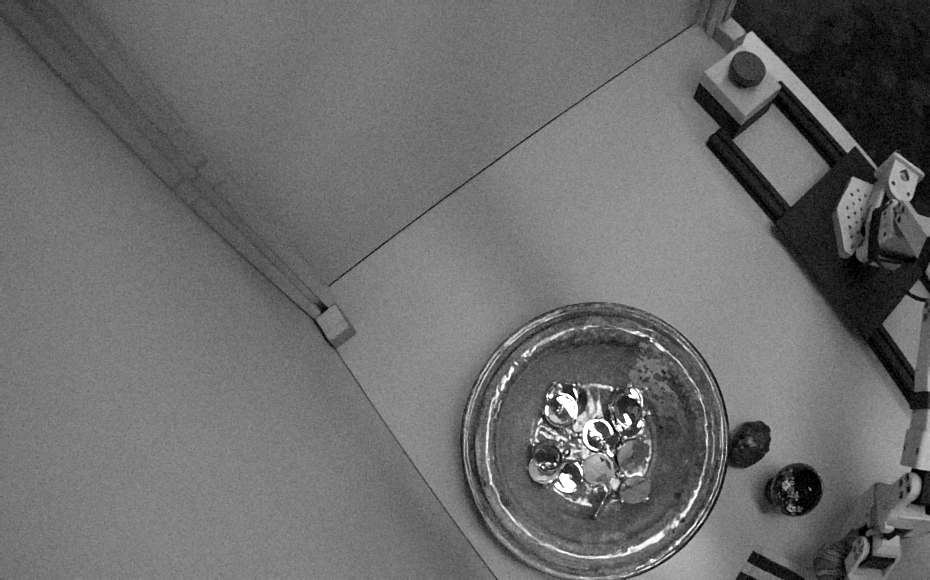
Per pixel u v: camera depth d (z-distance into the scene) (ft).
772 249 2.187
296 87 1.360
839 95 5.664
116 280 0.628
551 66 2.036
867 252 1.897
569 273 2.207
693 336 2.122
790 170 2.266
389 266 2.251
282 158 1.527
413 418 2.105
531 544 1.814
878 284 2.038
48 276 0.468
